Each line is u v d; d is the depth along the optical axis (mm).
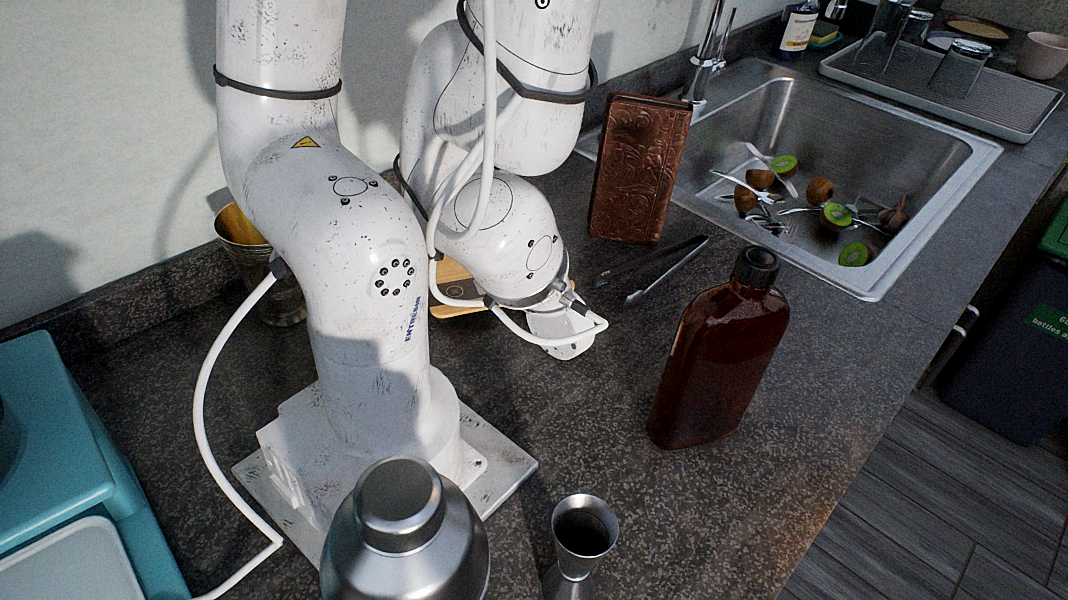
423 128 426
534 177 934
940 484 1646
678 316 729
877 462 1684
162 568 464
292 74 394
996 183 1016
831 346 709
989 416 1774
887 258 838
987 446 1749
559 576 464
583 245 818
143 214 614
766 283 467
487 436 576
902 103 1224
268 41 377
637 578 498
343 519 312
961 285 809
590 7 354
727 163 1292
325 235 346
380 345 393
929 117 1189
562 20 346
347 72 698
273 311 656
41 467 349
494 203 430
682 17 1145
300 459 461
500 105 374
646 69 1115
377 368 406
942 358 910
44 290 584
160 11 536
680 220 876
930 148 1163
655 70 1132
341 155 387
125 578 455
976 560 1495
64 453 357
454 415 499
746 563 514
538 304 512
